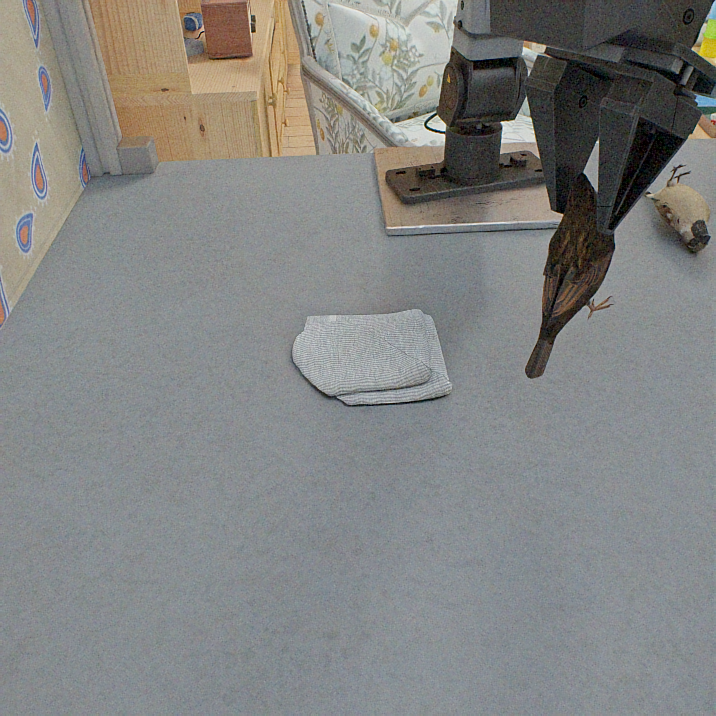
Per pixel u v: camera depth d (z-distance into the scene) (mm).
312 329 585
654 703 347
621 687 353
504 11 367
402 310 619
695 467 467
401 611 390
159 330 605
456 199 764
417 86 2132
